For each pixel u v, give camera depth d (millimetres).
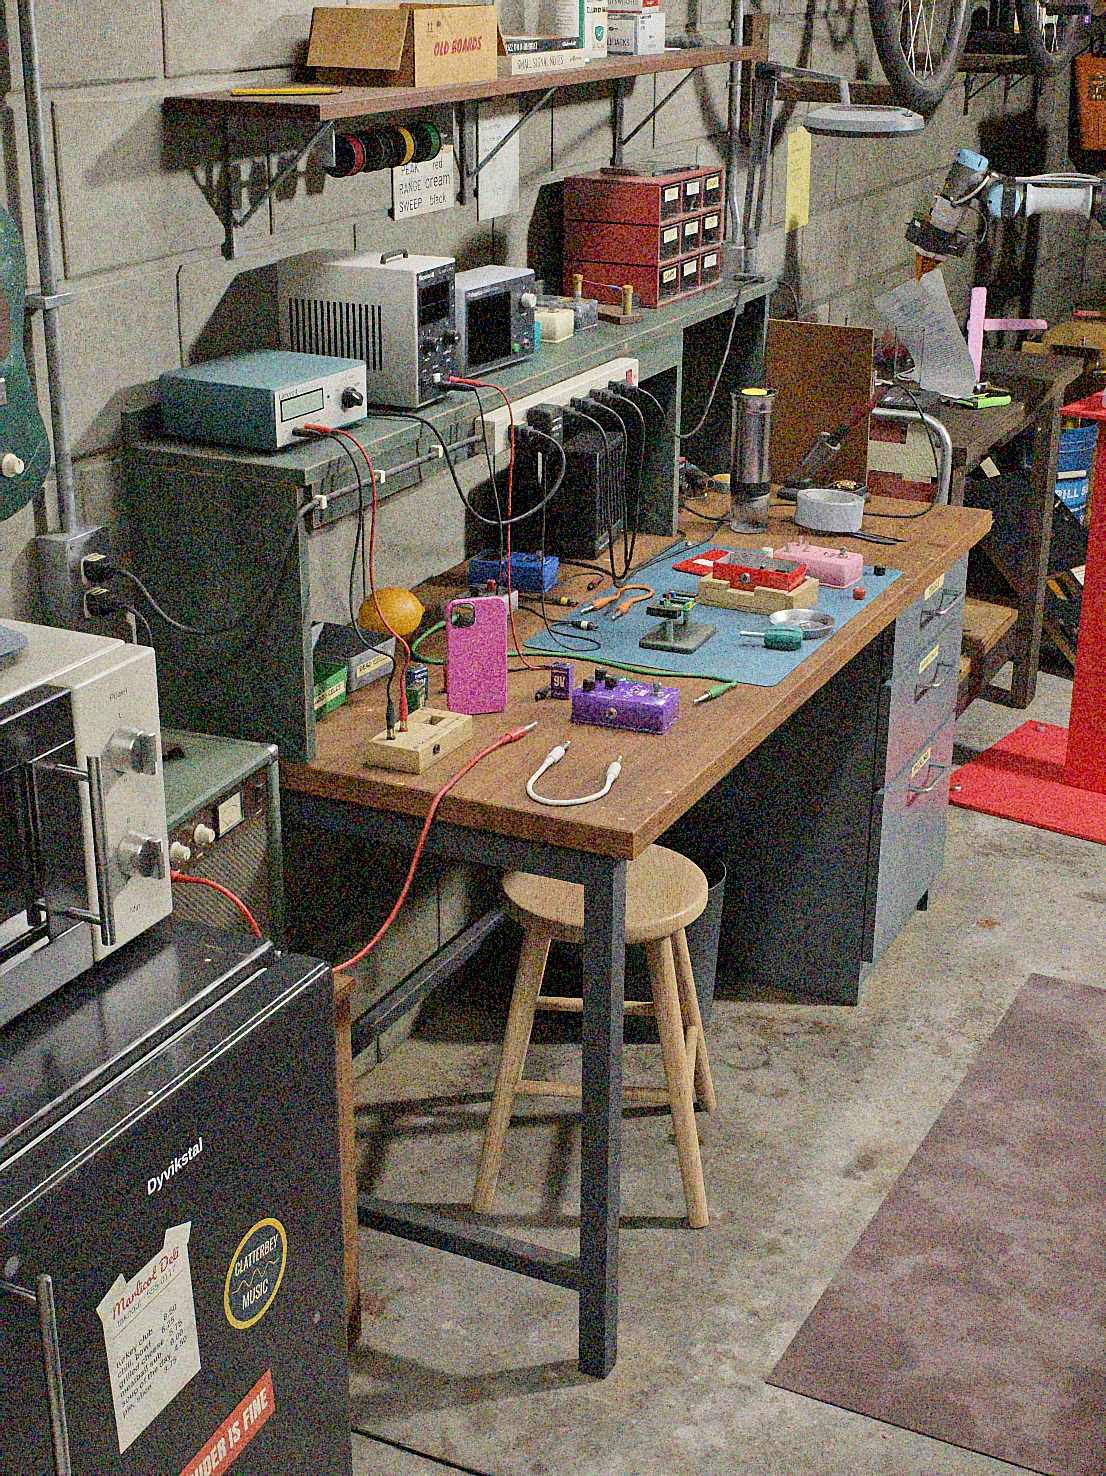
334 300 2557
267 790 2377
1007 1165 3021
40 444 2169
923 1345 2636
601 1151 2455
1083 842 4094
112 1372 1611
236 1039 1702
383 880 3191
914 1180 2983
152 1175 1617
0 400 2086
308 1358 1904
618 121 3477
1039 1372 2588
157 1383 1673
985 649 4480
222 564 2398
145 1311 1639
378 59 2519
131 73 2327
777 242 4286
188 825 2221
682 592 2886
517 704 2638
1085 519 6267
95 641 1782
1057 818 4172
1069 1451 2454
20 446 2141
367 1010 3214
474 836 2385
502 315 2783
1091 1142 3079
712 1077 3252
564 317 3007
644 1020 3334
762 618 2963
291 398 2359
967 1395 2547
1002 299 6058
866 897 3393
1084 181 4003
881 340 4483
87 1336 1572
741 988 3524
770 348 3610
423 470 2556
